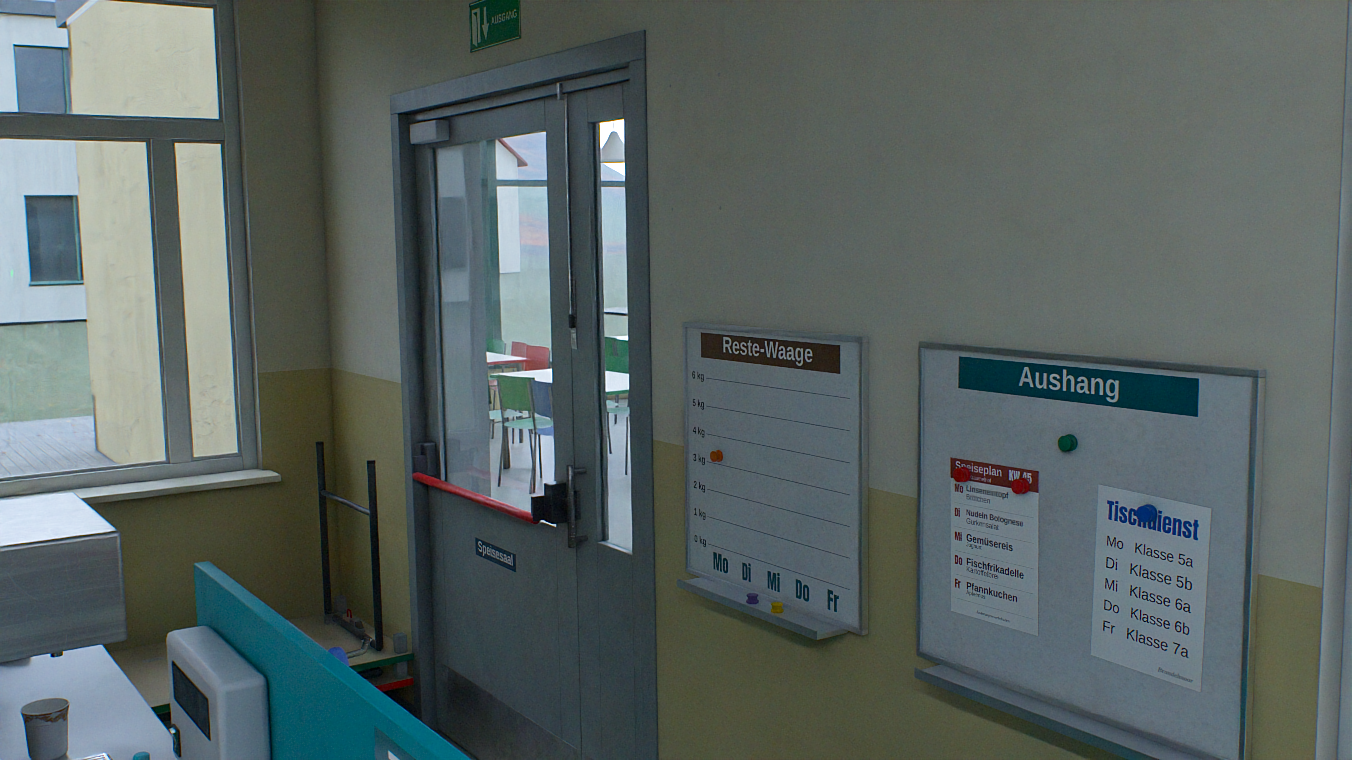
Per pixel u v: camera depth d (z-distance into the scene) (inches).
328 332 209.35
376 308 191.18
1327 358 72.35
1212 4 76.44
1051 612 89.44
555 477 153.19
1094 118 83.97
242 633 57.75
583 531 148.59
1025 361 89.61
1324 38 71.06
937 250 96.44
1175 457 80.32
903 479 101.38
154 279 196.60
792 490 112.15
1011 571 92.11
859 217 103.20
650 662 134.39
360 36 188.05
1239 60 75.31
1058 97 86.20
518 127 154.00
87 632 74.99
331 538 212.70
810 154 107.53
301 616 211.01
